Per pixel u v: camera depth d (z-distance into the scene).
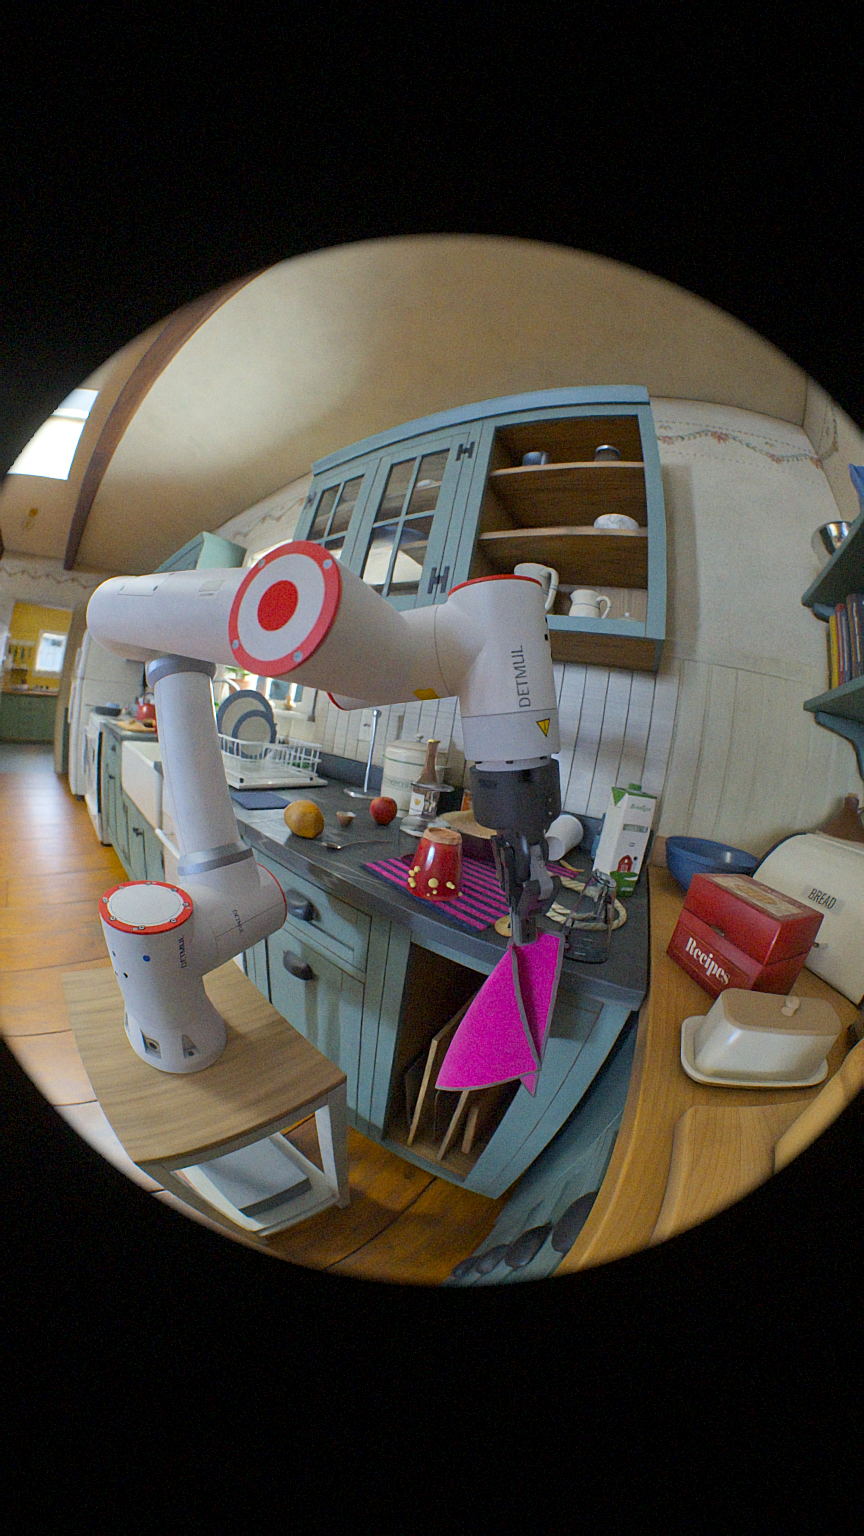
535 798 0.269
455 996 0.837
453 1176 0.486
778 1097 0.121
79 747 2.283
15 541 1.260
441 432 0.850
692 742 0.836
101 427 0.692
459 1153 0.566
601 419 0.657
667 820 0.865
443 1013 0.789
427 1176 0.543
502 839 0.319
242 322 0.452
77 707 2.208
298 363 0.802
